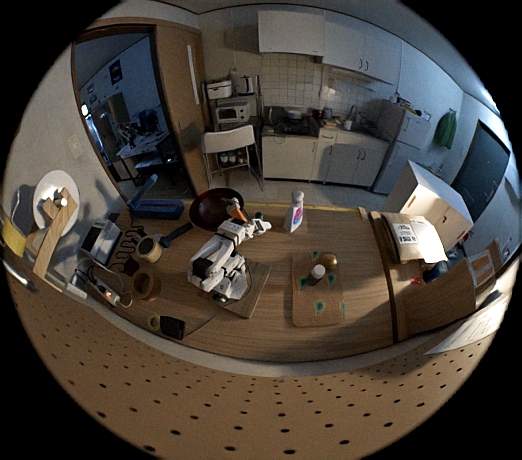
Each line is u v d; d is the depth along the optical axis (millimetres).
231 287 417
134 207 637
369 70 901
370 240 556
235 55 1188
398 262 464
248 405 63
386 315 367
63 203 136
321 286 459
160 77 810
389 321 351
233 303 431
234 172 2256
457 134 970
